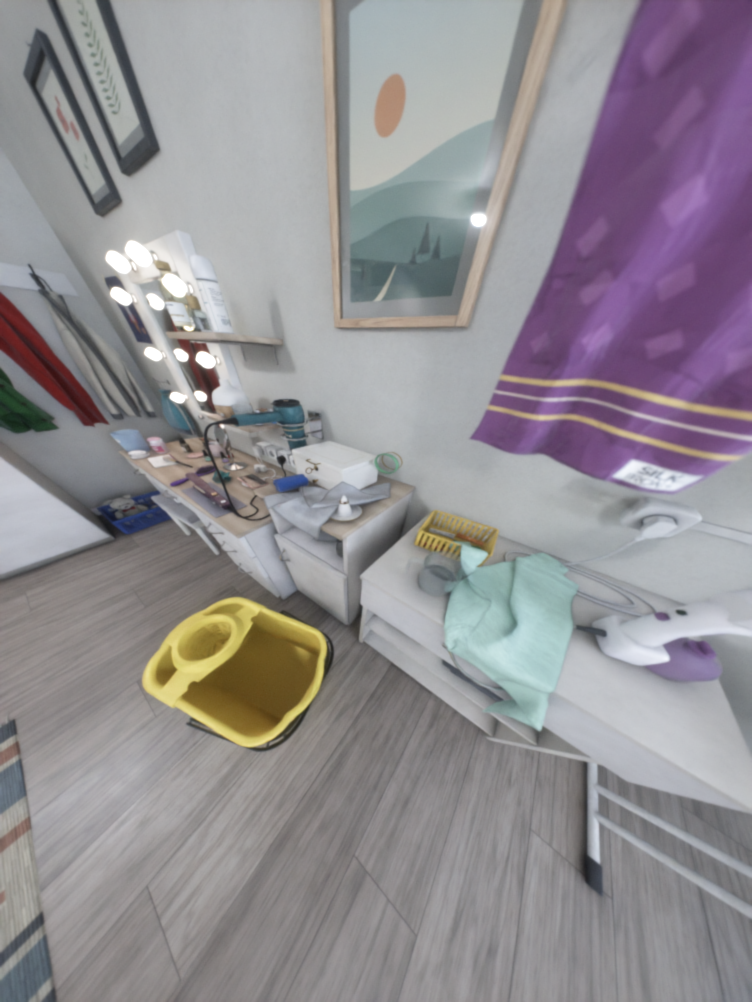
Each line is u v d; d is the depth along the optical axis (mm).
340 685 936
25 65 617
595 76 249
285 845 626
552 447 255
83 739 772
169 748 765
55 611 1128
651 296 160
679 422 185
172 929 528
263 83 395
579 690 360
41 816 644
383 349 550
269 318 684
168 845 617
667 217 135
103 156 672
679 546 454
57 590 1222
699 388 168
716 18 107
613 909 575
